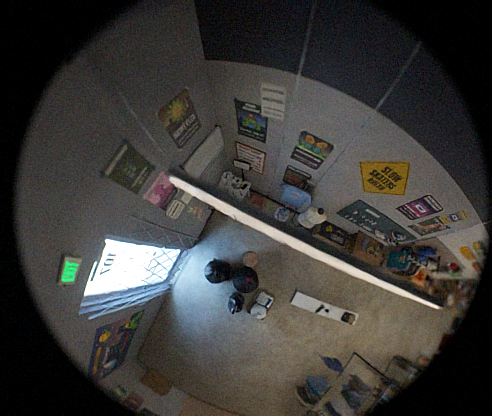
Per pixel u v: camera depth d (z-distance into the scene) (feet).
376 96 2.446
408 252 6.376
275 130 5.594
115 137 2.658
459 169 1.845
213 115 6.031
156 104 3.267
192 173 6.495
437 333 6.121
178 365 7.454
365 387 4.407
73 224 2.231
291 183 8.582
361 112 3.105
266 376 7.395
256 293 9.820
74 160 1.843
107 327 3.865
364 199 6.186
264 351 8.324
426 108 1.696
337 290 9.898
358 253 8.397
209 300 9.748
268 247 11.154
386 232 7.101
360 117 3.254
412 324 7.684
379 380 5.679
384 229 6.995
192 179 2.507
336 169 5.704
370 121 3.151
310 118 4.296
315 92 3.378
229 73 3.925
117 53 1.398
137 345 6.988
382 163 3.989
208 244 11.183
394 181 4.191
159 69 2.596
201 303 9.640
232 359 8.025
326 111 3.751
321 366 7.500
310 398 4.662
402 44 0.992
